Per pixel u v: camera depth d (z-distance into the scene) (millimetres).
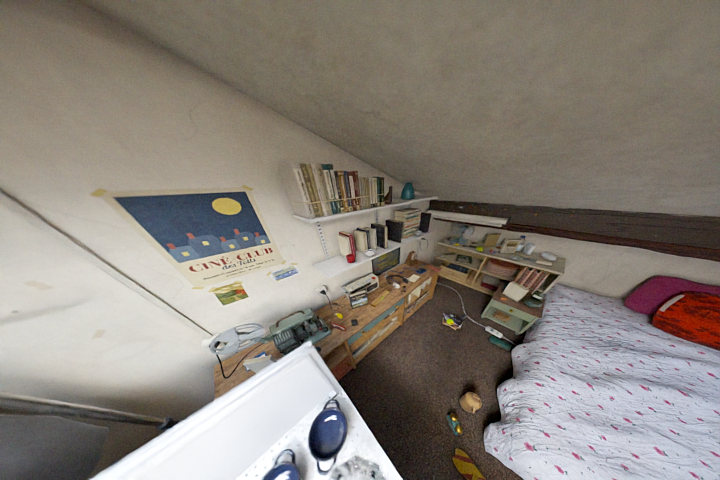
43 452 437
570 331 1260
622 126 370
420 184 1182
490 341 1504
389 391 1193
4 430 409
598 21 219
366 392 1193
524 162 604
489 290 2146
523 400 915
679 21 205
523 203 1123
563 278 1778
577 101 334
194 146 521
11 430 415
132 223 505
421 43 288
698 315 1088
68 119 382
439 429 1004
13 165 365
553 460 692
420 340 1557
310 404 630
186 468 360
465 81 341
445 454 913
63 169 403
